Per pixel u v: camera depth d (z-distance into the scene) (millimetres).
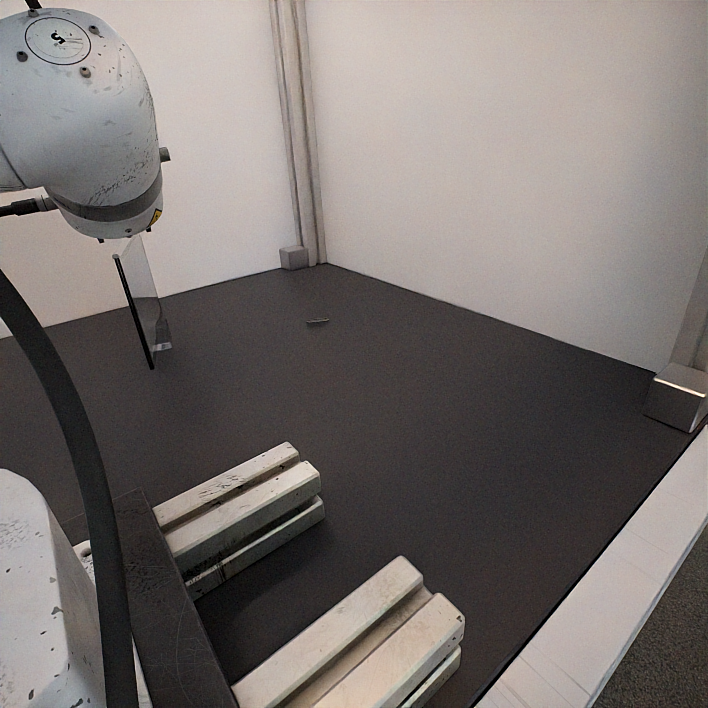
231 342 507
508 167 448
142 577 187
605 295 412
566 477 288
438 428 342
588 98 367
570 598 217
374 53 541
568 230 420
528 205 444
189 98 598
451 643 170
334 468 308
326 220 754
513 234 470
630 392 372
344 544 250
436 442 327
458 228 528
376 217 644
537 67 392
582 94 370
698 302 319
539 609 210
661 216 353
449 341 479
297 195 738
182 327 556
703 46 298
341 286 669
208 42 588
